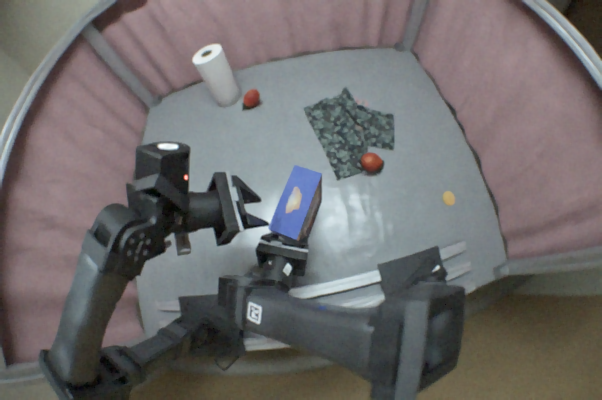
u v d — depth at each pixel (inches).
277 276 14.26
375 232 22.99
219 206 11.49
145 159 7.99
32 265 7.94
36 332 5.71
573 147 9.51
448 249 20.62
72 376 3.11
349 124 26.77
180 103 30.98
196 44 25.13
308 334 7.02
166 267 22.93
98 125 19.62
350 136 26.46
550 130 11.78
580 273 23.41
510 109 16.65
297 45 30.80
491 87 18.45
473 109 23.07
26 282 6.59
